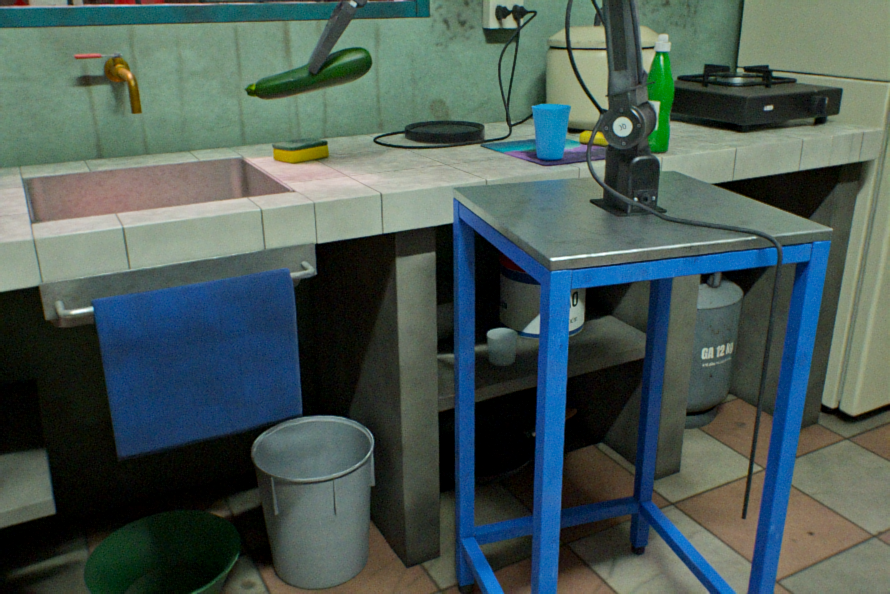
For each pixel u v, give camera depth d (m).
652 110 1.182
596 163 1.550
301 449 1.732
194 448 1.923
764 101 1.833
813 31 2.066
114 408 1.160
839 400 2.208
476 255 2.134
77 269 1.151
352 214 1.325
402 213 1.368
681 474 1.991
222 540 1.656
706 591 1.605
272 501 1.555
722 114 1.877
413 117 1.927
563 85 1.828
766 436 2.156
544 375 1.044
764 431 2.180
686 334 1.854
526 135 1.850
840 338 2.154
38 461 1.399
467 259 1.359
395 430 1.588
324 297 1.843
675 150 1.667
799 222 1.126
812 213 2.021
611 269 1.014
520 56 2.012
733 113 1.848
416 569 1.672
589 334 1.893
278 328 1.245
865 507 1.859
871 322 2.070
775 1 2.150
